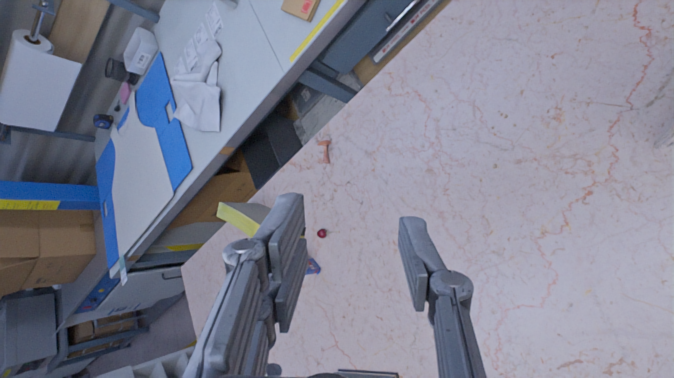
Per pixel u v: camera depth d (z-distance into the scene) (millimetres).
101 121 1411
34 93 1128
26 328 2411
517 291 515
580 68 490
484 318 541
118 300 1966
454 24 617
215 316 83
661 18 439
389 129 684
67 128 1572
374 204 691
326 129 793
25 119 1195
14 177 1702
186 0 1102
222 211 815
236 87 874
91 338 2677
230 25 919
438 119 620
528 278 508
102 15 1154
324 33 706
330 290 744
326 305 747
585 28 490
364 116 727
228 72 905
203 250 1085
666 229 419
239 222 768
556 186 495
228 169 1986
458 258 575
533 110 523
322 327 749
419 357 604
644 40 448
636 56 451
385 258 664
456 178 590
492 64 568
